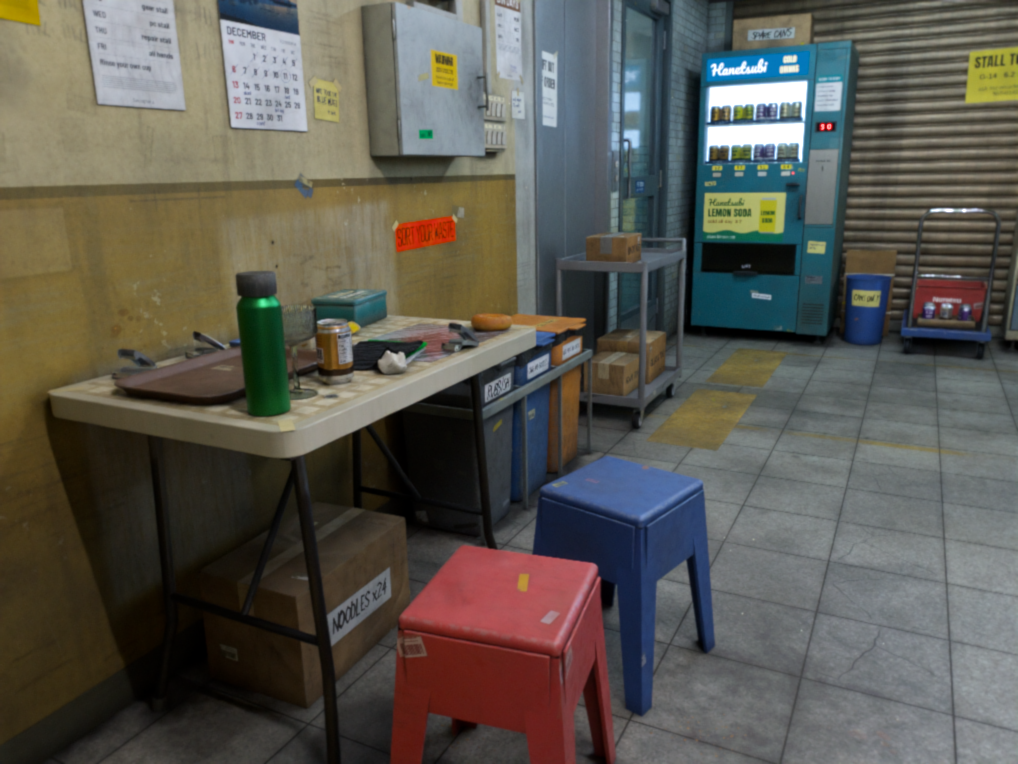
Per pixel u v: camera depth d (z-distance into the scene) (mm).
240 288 1238
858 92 5177
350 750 1572
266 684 1732
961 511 2592
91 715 1641
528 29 3086
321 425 1265
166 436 1328
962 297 4799
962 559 2279
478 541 2451
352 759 1548
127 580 1689
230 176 1831
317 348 1459
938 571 2214
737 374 4354
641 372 3378
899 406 3728
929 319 4688
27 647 1503
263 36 1871
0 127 1366
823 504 2668
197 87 1724
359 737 1608
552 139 3515
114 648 1677
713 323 5276
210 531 1883
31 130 1414
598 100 3916
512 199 3108
